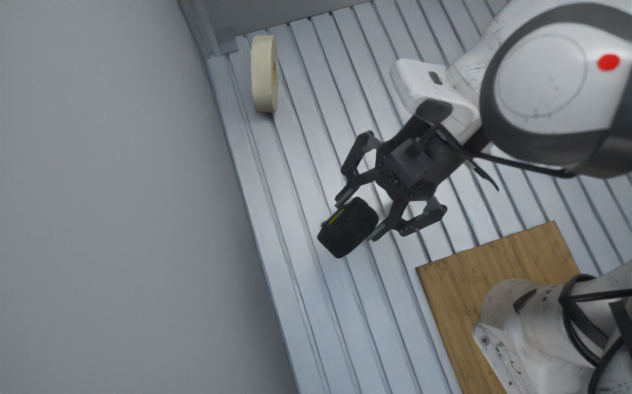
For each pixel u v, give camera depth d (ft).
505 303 2.138
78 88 0.558
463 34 2.904
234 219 1.837
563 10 0.775
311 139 2.661
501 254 2.410
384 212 2.539
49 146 0.436
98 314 0.431
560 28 0.745
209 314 0.888
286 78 2.786
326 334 2.325
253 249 2.271
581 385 1.980
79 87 0.562
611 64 0.686
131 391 0.450
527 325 1.906
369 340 2.355
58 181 0.432
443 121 1.199
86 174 0.503
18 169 0.370
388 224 1.566
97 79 0.642
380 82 2.788
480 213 2.535
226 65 2.809
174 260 0.757
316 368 2.273
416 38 2.890
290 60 2.826
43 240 0.375
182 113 1.325
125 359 0.459
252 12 2.708
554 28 0.752
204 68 2.679
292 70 2.804
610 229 2.516
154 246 0.671
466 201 2.556
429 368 2.280
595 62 0.699
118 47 0.815
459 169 2.616
